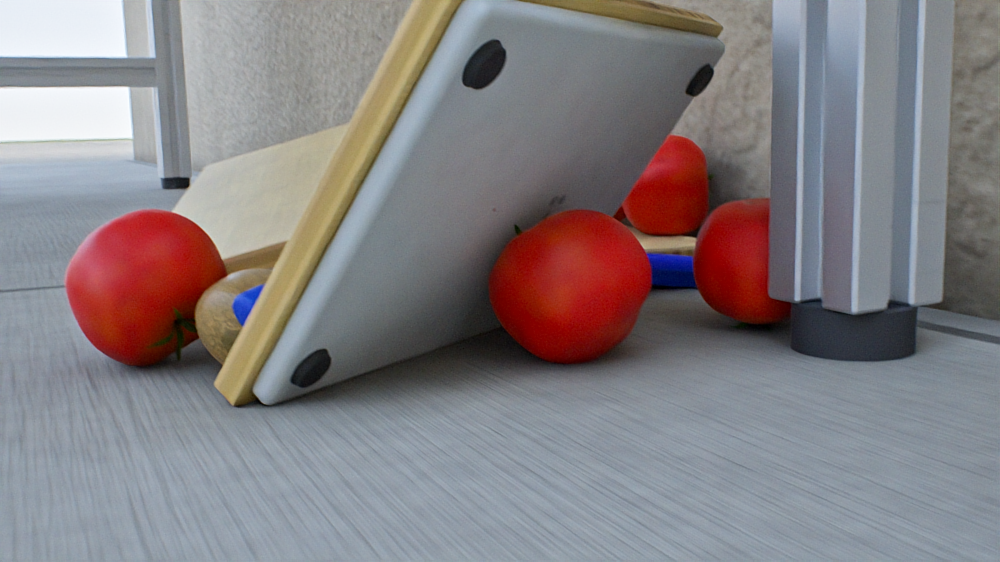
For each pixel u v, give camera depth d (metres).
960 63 0.481
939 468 0.278
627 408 0.345
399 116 0.310
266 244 0.470
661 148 0.624
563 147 0.399
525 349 0.439
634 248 0.400
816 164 0.412
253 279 0.395
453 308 0.427
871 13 0.375
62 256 0.825
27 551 0.238
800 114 0.407
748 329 0.470
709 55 0.453
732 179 0.643
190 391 0.382
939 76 0.395
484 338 0.464
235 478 0.285
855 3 0.376
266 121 1.831
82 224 1.122
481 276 0.426
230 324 0.386
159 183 2.022
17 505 0.268
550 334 0.391
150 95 3.363
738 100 0.631
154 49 1.745
